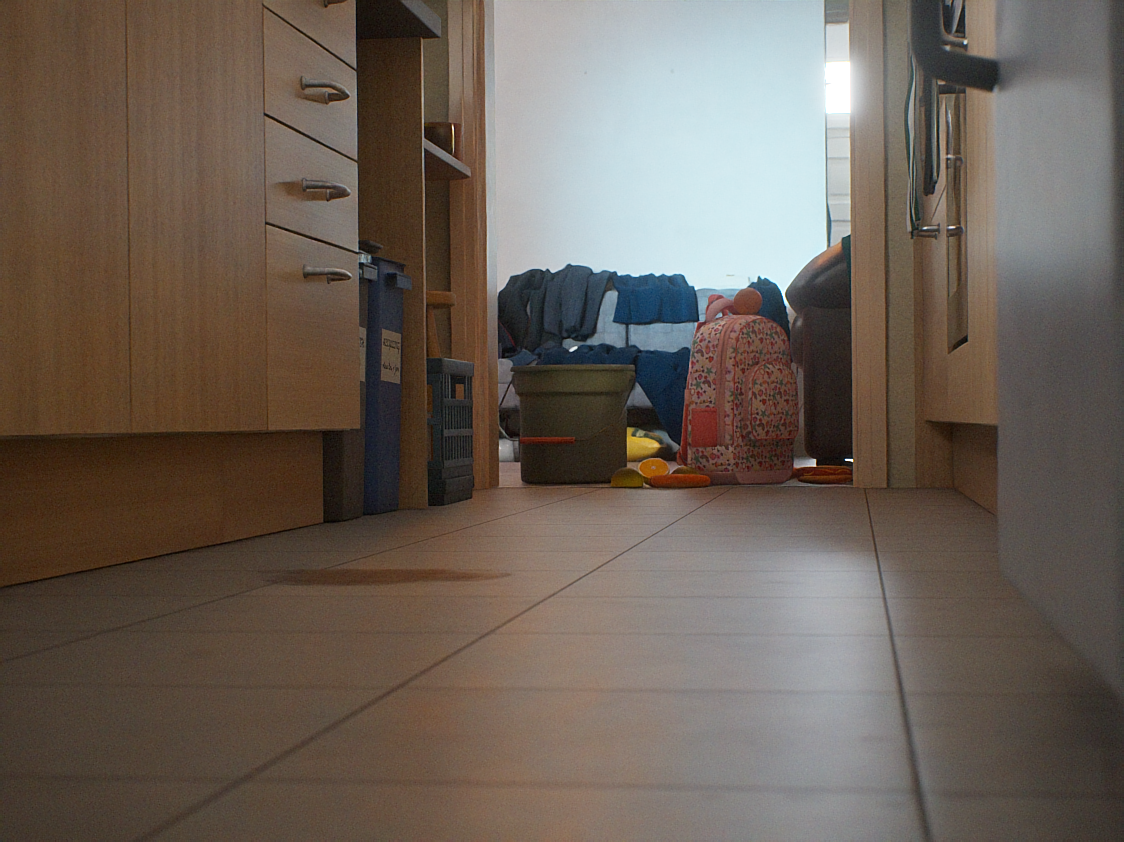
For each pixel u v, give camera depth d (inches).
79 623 62.96
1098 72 29.31
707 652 53.35
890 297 175.04
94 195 79.69
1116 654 28.02
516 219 326.60
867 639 56.09
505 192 326.86
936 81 112.42
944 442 173.62
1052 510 36.63
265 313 102.72
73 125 77.63
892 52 174.98
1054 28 35.49
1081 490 31.96
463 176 176.54
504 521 123.43
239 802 32.98
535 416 194.93
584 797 33.08
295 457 116.72
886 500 148.56
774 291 285.76
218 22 95.61
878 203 174.48
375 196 141.70
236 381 97.76
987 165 91.13
